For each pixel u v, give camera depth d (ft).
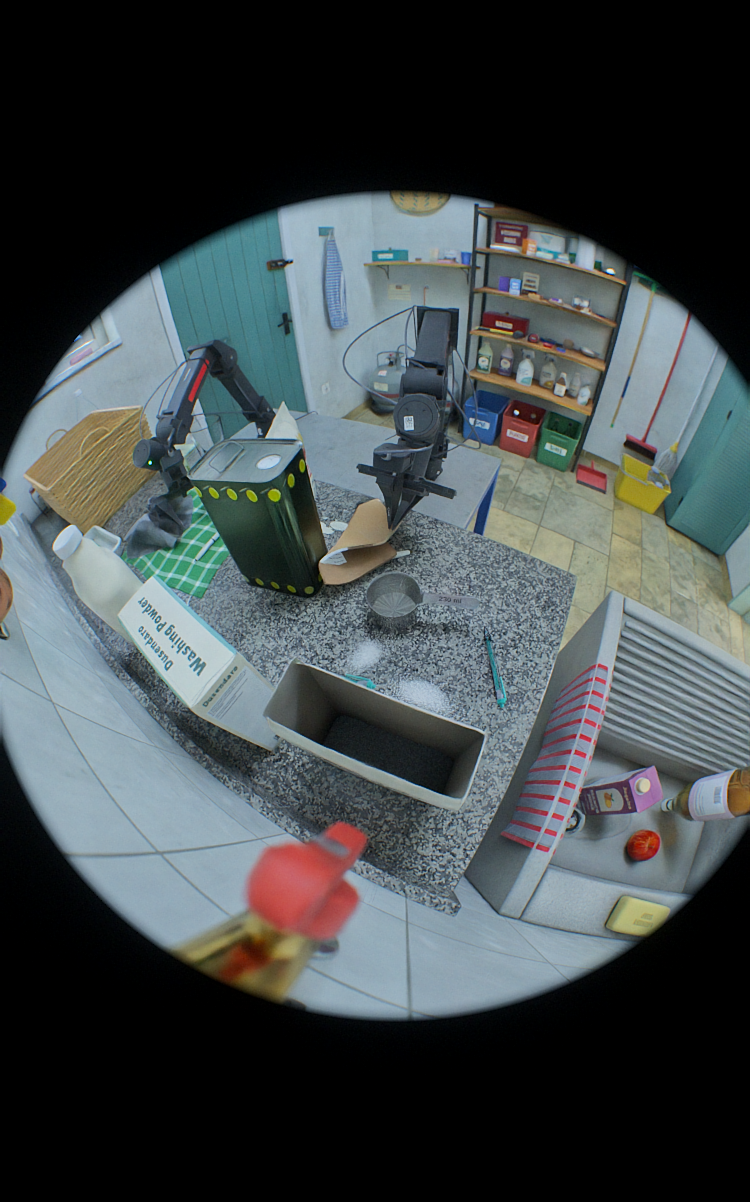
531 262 4.229
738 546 5.070
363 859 1.010
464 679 1.582
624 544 5.966
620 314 3.700
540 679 1.565
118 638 1.713
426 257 5.049
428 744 1.316
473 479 2.769
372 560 1.901
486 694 1.538
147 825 0.443
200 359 1.859
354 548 1.981
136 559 2.058
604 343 4.997
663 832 1.757
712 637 4.752
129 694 1.266
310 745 0.799
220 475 1.227
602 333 4.830
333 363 6.741
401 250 4.778
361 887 0.832
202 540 2.112
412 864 1.140
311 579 1.733
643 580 5.483
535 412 7.288
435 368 1.486
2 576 0.449
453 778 1.180
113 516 2.383
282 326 4.890
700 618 4.989
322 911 0.183
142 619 0.966
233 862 0.549
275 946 0.170
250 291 3.784
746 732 1.535
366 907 0.676
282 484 1.223
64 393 2.254
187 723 1.457
